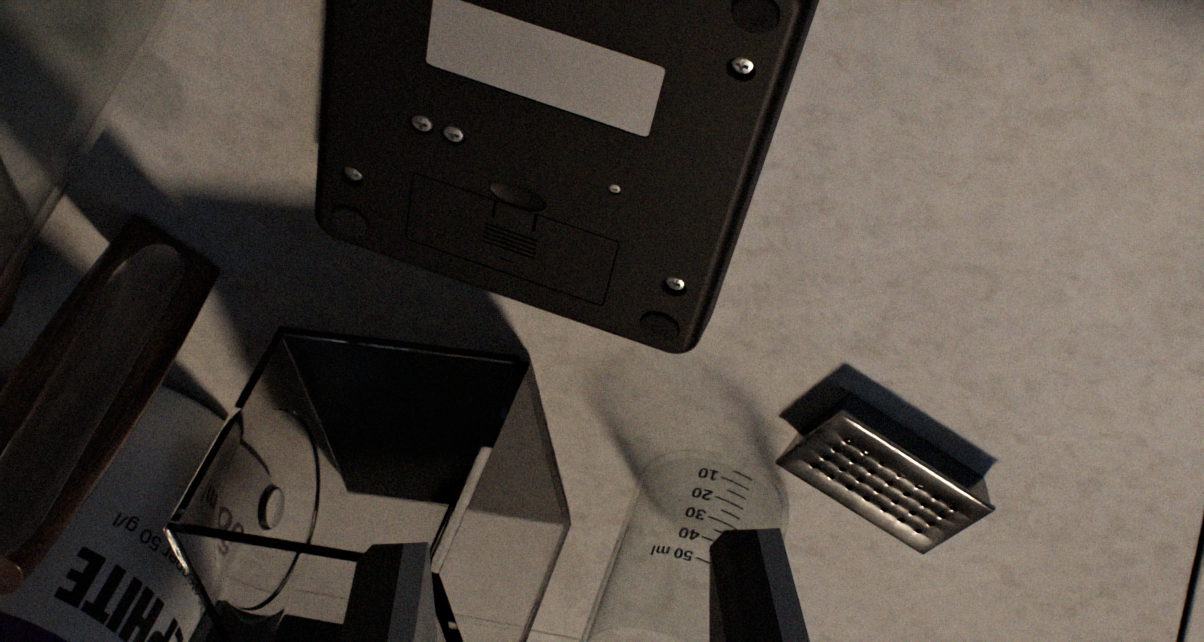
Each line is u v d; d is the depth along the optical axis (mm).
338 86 408
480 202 423
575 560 559
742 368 467
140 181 484
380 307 493
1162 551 471
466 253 438
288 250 487
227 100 449
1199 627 495
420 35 389
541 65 385
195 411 550
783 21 357
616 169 401
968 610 516
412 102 405
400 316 494
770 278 438
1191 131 369
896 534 481
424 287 481
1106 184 386
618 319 439
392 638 199
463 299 480
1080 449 451
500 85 393
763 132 381
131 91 458
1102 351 423
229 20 428
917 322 434
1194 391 424
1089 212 393
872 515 478
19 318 551
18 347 564
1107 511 465
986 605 512
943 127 387
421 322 493
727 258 418
